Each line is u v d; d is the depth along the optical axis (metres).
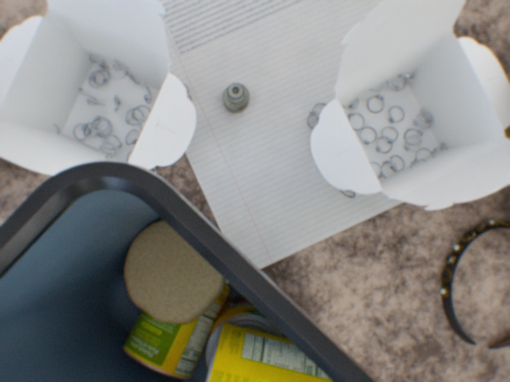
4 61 0.441
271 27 0.527
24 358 0.332
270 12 0.528
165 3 0.526
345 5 0.529
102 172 0.223
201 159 0.521
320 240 0.520
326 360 0.222
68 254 0.309
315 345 0.222
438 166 0.462
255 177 0.521
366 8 0.530
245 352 0.349
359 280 0.520
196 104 0.523
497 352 0.520
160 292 0.405
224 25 0.526
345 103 0.504
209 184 0.520
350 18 0.529
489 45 0.531
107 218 0.318
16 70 0.430
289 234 0.520
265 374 0.341
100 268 0.414
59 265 0.311
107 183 0.226
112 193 0.274
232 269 0.223
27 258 0.255
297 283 0.519
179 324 0.428
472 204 0.525
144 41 0.419
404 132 0.525
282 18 0.528
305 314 0.228
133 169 0.223
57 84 0.483
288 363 0.349
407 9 0.363
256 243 0.519
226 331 0.362
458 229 0.524
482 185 0.353
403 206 0.524
